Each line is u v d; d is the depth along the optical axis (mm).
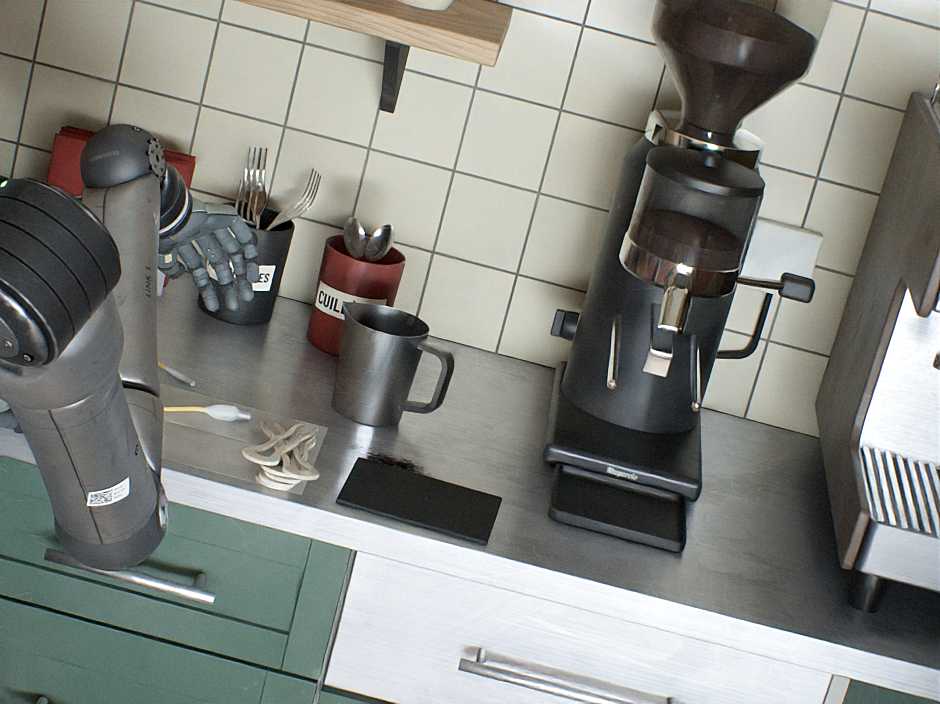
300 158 2754
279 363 2603
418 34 2477
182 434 2352
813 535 2515
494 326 2798
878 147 2695
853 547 2309
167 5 2711
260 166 2761
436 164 2743
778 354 2780
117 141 2077
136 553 1933
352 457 2406
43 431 1755
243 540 2304
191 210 2166
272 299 2696
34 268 1607
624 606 2271
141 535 1925
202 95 2740
